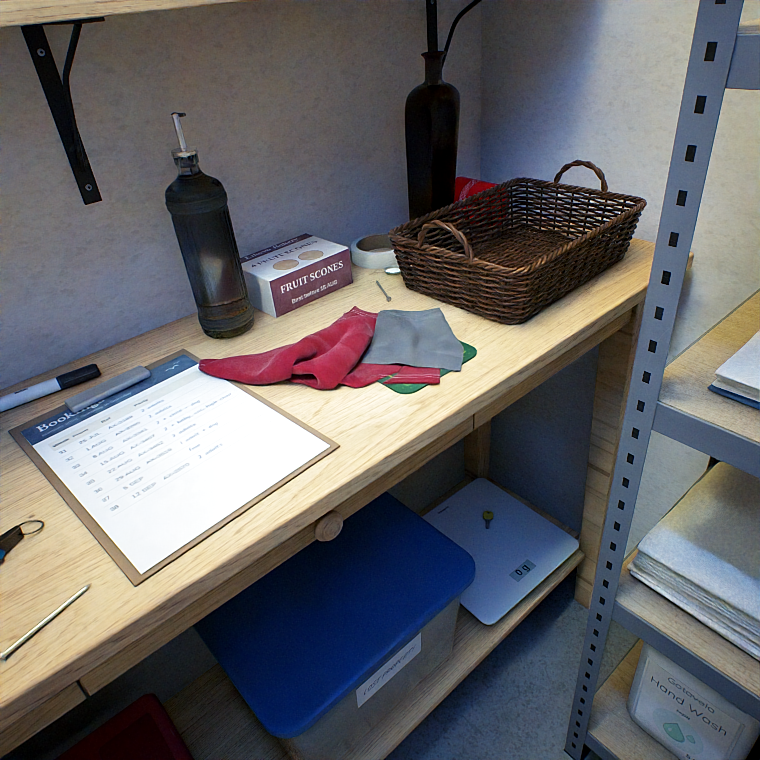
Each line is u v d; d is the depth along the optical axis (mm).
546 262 755
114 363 799
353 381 703
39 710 492
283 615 966
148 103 764
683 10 837
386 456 605
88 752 870
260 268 876
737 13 463
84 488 590
